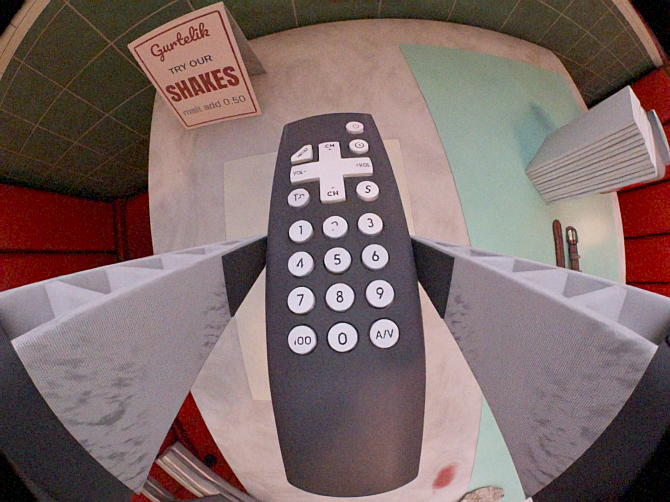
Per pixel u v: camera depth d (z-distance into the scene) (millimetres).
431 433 196
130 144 343
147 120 305
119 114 253
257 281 210
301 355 74
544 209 200
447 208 206
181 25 103
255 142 216
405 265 80
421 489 191
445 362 200
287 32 222
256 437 204
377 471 51
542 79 205
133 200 534
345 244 85
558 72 205
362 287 77
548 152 170
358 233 86
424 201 207
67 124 190
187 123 210
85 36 86
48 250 277
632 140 53
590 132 102
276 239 91
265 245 95
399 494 192
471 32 213
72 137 223
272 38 223
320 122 121
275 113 217
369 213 89
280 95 218
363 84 215
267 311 80
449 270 57
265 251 95
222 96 185
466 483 187
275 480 200
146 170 464
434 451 194
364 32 218
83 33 79
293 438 59
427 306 204
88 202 410
